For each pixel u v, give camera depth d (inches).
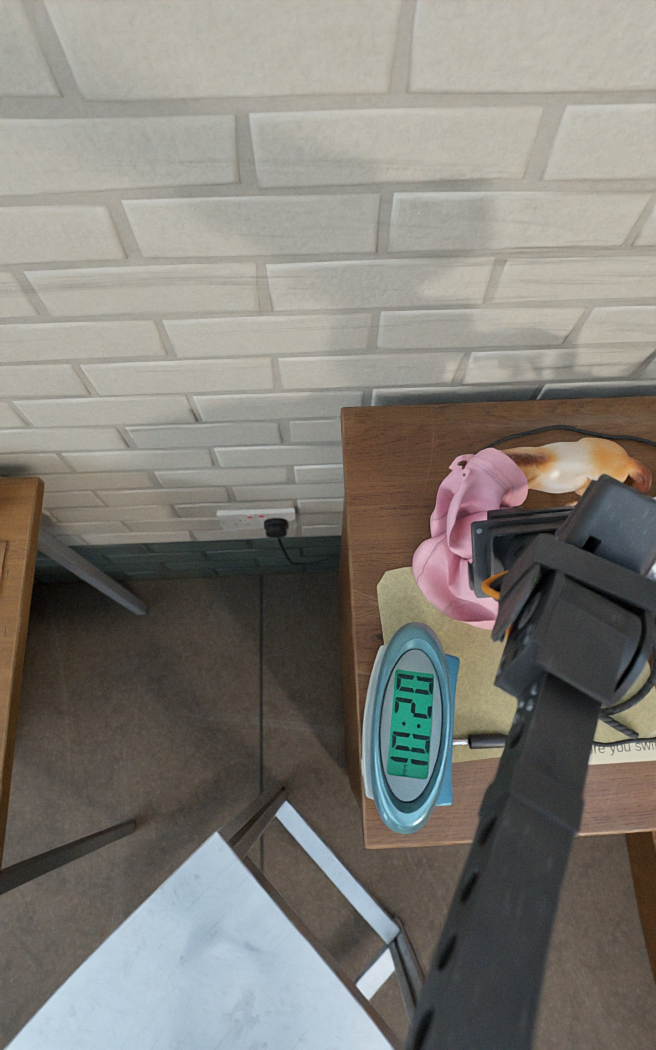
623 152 18.72
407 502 27.99
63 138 17.50
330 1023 22.98
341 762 57.96
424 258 22.75
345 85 16.47
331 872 50.04
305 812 56.49
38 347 26.51
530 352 28.57
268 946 23.79
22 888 54.06
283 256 22.36
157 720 59.03
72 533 49.16
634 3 15.08
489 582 18.67
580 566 14.89
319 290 23.93
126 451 36.34
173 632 61.85
